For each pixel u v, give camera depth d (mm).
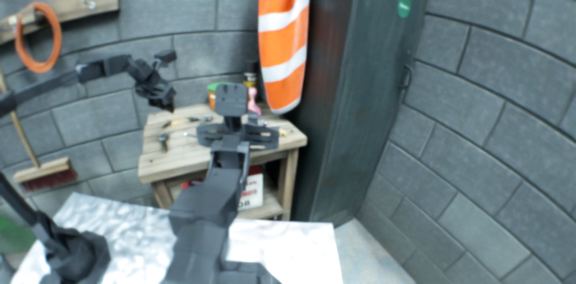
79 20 448
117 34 569
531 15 331
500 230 568
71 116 600
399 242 1042
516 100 463
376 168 1072
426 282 904
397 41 645
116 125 748
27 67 386
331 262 501
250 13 808
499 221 572
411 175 914
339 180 933
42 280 236
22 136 428
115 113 721
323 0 569
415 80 787
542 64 356
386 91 764
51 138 572
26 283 232
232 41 845
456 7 537
